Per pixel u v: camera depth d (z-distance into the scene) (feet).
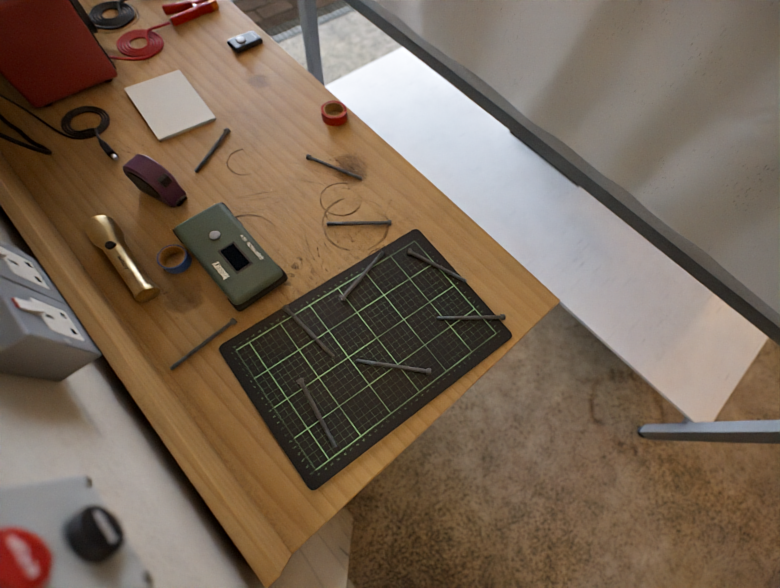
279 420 1.569
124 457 1.134
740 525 4.055
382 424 1.605
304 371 1.656
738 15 1.541
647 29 1.808
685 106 1.895
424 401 1.659
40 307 1.007
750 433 3.048
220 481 1.323
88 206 1.864
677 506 4.066
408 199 2.071
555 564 3.743
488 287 1.915
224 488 1.308
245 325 1.717
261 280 1.690
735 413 4.538
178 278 1.770
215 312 1.726
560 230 4.373
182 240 1.739
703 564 3.874
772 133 1.708
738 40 1.594
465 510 3.850
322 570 1.877
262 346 1.679
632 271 4.259
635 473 4.155
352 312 1.781
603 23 1.910
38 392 1.011
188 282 1.767
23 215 1.568
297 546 1.415
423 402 1.657
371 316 1.783
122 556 0.612
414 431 1.617
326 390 1.635
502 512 3.876
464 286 1.891
